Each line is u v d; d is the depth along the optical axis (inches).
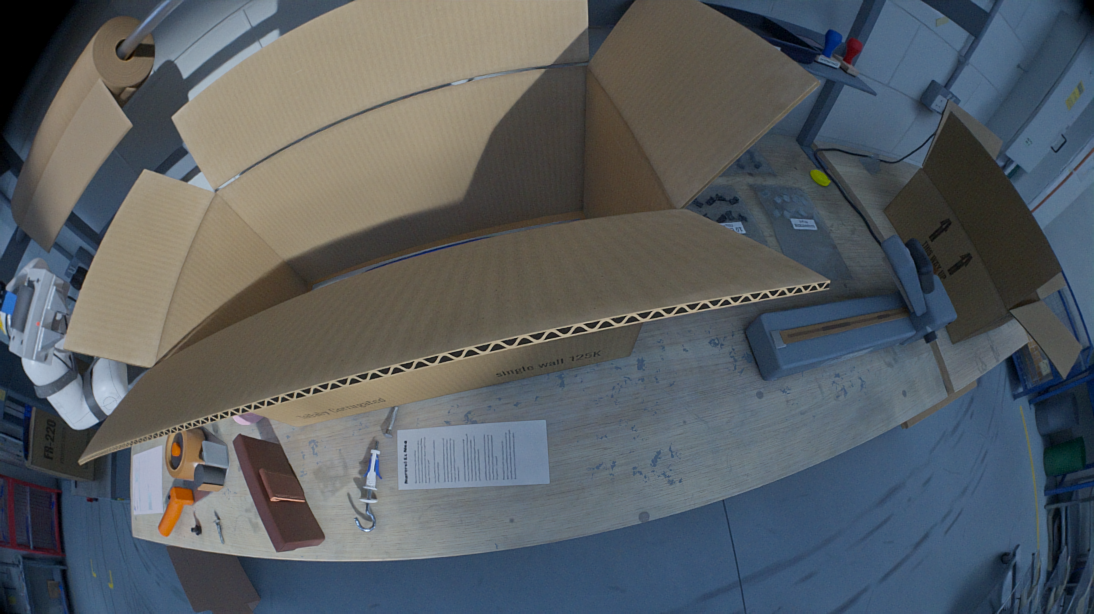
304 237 15.41
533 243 6.54
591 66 10.98
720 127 6.70
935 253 18.22
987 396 53.16
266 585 40.13
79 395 5.82
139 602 29.12
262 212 12.48
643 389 17.00
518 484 15.41
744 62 5.70
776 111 5.40
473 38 9.25
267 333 5.39
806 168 23.75
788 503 47.59
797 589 42.65
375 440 15.95
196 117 6.29
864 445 50.35
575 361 16.32
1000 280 12.26
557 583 44.17
